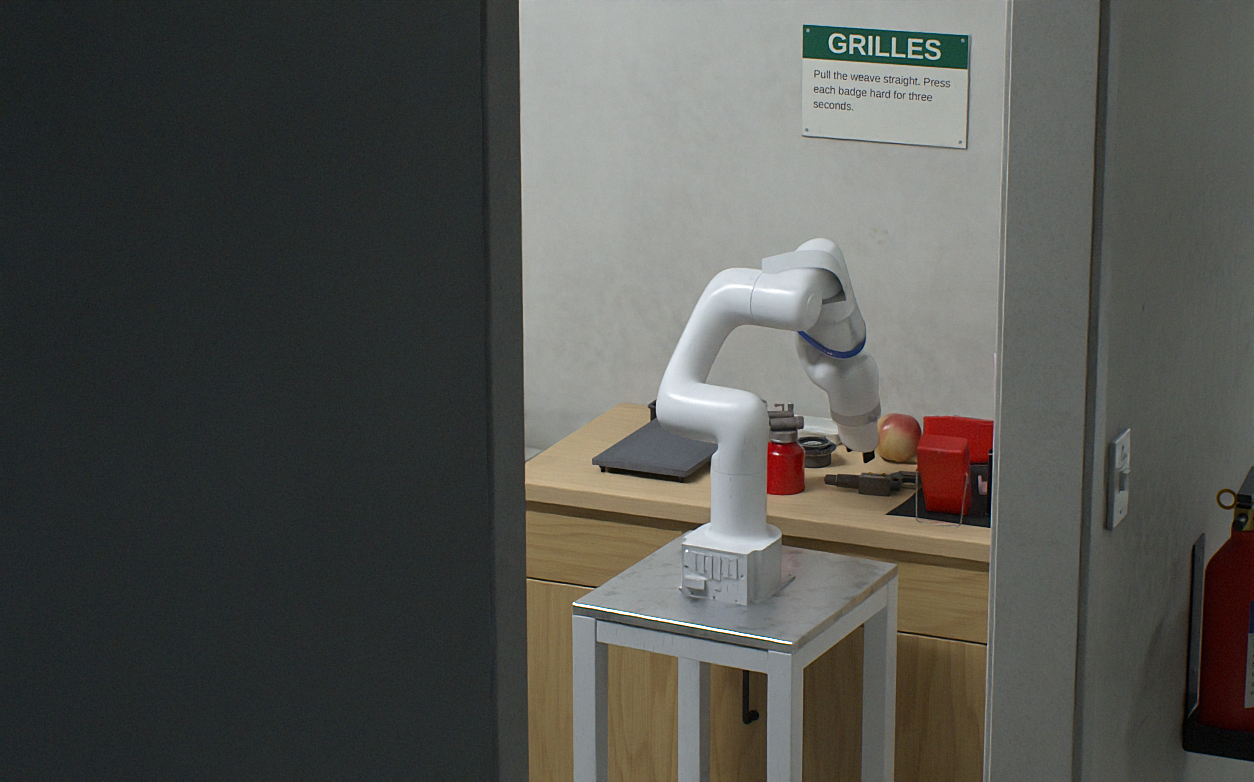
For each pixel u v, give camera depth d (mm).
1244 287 4505
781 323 4400
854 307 4506
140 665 1663
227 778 1764
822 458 4846
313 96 1774
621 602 4326
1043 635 3794
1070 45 3596
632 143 5090
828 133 4939
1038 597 3784
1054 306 3683
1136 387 3946
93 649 1618
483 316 2014
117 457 1620
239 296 1720
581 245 5174
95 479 1603
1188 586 4360
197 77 1655
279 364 1770
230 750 1763
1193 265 4178
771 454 4703
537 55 5120
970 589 4533
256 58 1710
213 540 1721
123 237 1603
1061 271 3669
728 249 5066
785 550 4542
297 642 1824
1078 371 3691
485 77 2071
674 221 5093
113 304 1601
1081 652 3785
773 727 4214
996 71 4806
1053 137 3632
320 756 1866
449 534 2000
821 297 4421
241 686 1768
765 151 4997
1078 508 3734
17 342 1524
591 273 5179
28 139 1515
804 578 4422
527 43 5122
